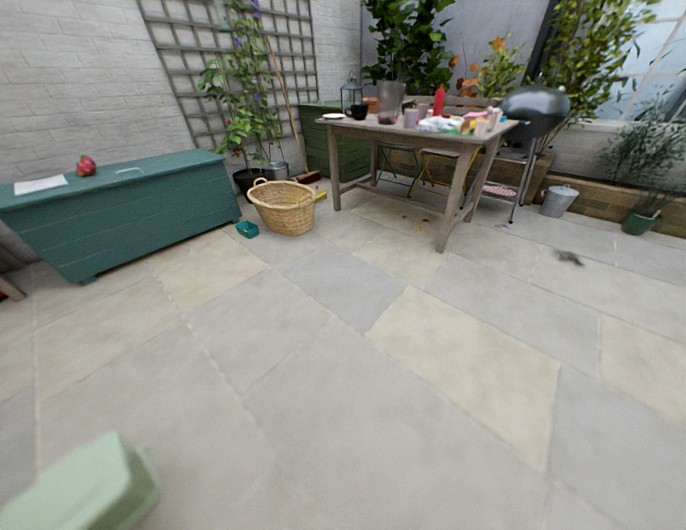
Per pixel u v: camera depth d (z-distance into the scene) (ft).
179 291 4.376
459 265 4.847
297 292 4.304
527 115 4.867
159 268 4.925
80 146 5.019
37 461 2.443
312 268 4.846
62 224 4.005
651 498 2.153
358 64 9.755
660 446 2.451
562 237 5.614
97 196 4.191
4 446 2.540
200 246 5.556
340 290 4.330
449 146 4.012
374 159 7.262
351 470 2.339
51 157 4.789
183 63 5.731
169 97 5.779
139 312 3.990
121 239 4.677
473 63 7.335
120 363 3.271
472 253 5.167
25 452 2.496
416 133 4.079
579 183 6.209
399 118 5.358
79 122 4.885
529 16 6.225
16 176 4.563
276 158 8.596
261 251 5.352
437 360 3.232
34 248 3.874
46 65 4.344
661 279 4.425
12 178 4.538
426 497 2.181
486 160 5.261
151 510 2.144
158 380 3.076
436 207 5.710
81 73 4.669
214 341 3.522
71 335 3.647
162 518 2.103
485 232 5.849
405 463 2.375
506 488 2.220
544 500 2.162
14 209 3.575
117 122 5.288
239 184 6.930
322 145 8.439
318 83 8.702
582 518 2.063
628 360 3.191
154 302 4.165
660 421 2.626
